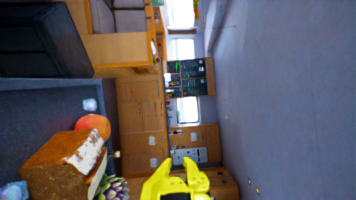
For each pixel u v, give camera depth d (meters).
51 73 1.488
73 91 0.526
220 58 3.735
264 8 1.947
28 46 1.361
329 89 1.212
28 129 0.373
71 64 1.536
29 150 0.372
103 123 0.514
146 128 3.902
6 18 1.284
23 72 1.474
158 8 3.332
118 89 3.925
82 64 1.705
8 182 0.330
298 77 1.487
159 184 0.198
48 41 1.346
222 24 3.454
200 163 4.213
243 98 2.692
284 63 1.655
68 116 0.495
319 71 1.279
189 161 0.260
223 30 3.417
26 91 0.375
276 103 1.833
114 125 3.653
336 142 1.201
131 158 3.895
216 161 4.222
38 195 0.368
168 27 4.238
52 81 0.422
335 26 1.144
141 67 2.884
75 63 1.595
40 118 0.403
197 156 4.213
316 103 1.327
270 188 2.155
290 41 1.557
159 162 3.904
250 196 2.816
